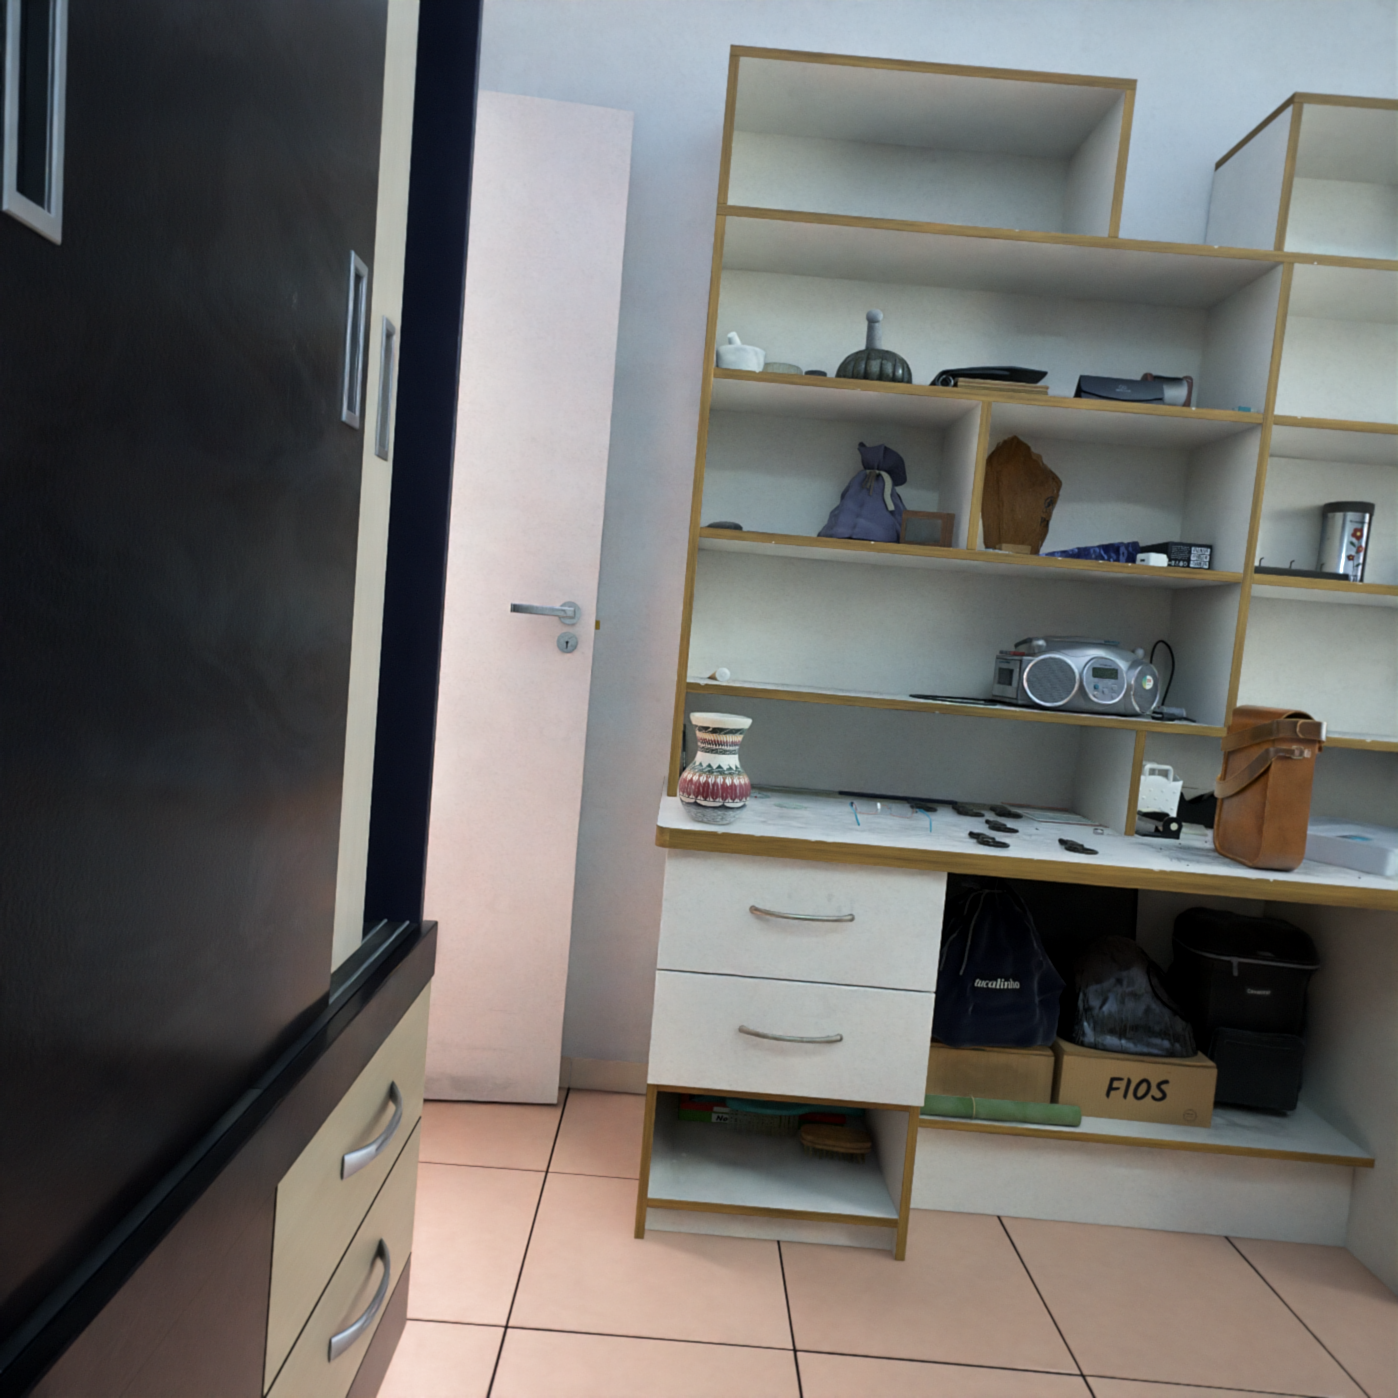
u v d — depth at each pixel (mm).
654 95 2166
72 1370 556
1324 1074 2038
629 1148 2069
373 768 1316
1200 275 2011
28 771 515
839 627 2238
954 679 2246
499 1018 2186
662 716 2260
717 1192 1795
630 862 2283
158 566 622
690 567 1955
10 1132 528
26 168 493
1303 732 1705
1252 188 2013
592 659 2251
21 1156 539
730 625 2237
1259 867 1755
